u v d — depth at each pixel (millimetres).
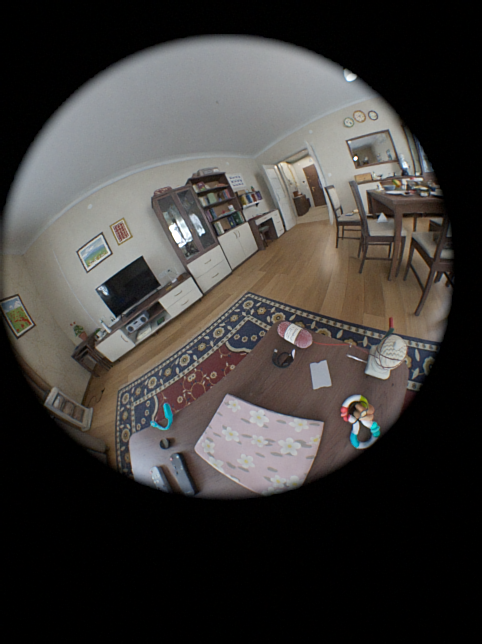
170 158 1669
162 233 1871
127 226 1502
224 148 2095
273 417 158
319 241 1777
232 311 1358
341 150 1177
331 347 264
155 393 627
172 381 738
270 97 682
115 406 428
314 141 1495
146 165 1469
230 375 358
